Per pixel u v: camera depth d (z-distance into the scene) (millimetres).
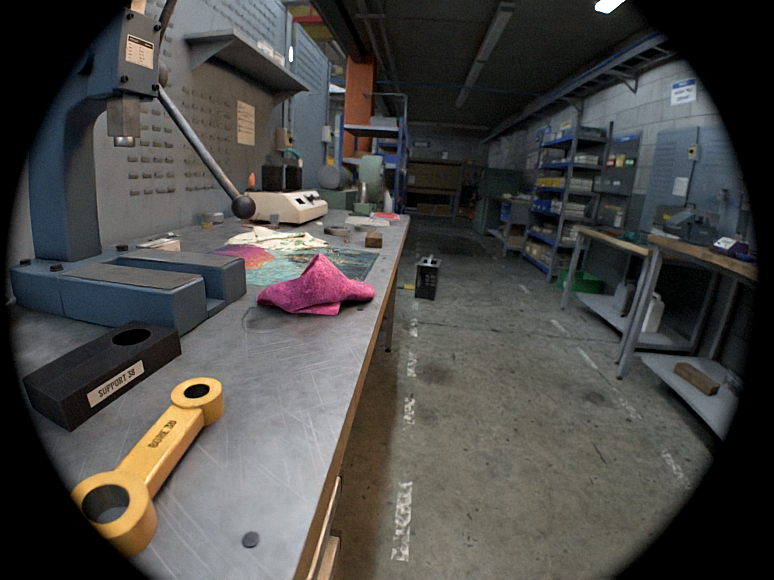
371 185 2047
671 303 2311
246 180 1432
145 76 375
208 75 1061
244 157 1389
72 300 375
